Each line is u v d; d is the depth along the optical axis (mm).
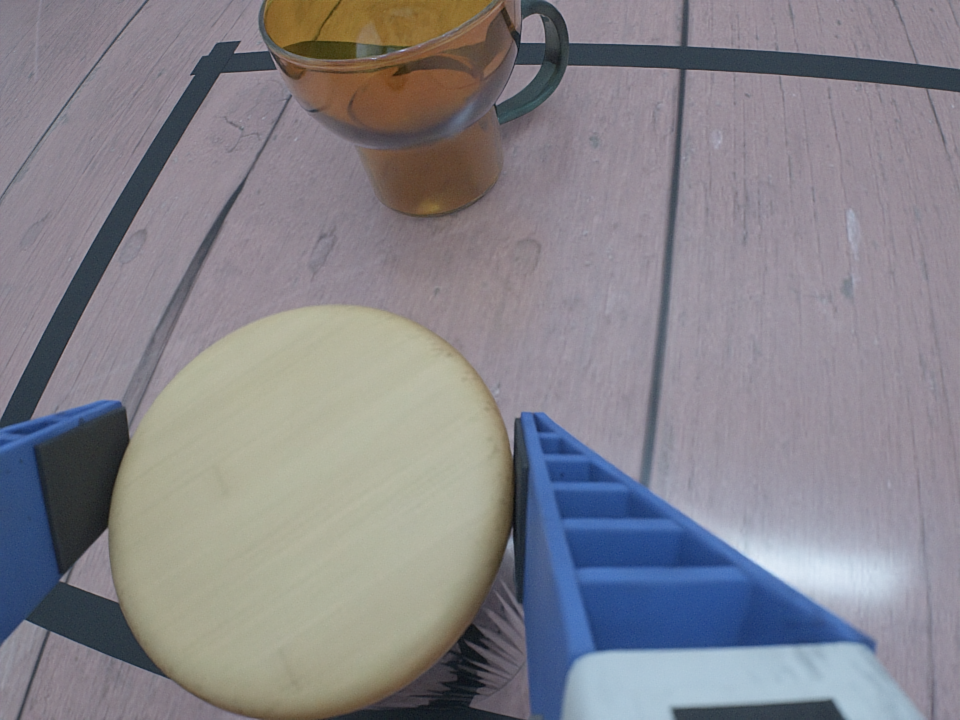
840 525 188
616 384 222
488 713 178
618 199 260
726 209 250
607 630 55
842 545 185
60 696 196
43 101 374
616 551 65
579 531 64
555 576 54
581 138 280
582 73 301
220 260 278
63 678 199
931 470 190
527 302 243
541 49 314
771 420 207
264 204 290
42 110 369
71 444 94
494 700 180
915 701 161
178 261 282
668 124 277
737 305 229
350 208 280
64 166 334
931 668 164
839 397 207
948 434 195
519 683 181
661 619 54
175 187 307
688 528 63
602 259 247
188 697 191
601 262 247
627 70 297
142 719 189
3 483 79
